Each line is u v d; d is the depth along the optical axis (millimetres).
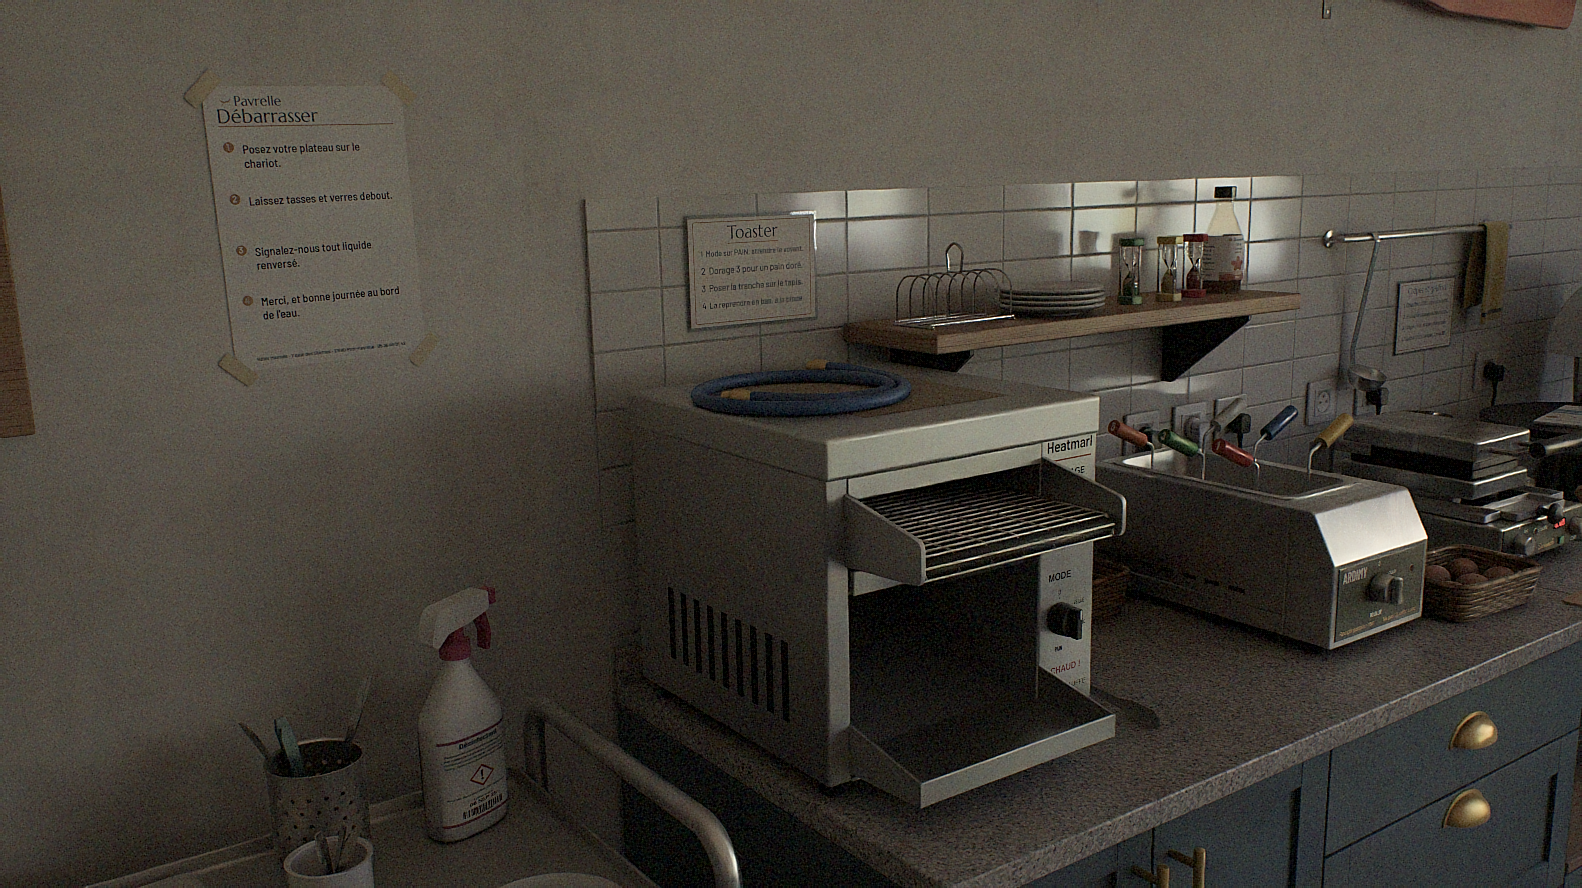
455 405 1577
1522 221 2896
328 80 1438
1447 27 2630
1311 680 1685
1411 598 1839
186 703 1455
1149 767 1453
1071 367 2159
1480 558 2029
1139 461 2079
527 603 1672
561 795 1744
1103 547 2047
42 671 1368
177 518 1420
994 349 2055
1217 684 1680
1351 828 1673
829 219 1838
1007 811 1361
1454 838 1850
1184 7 2189
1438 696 1676
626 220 1660
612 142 1640
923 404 1474
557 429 1659
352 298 1488
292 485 1483
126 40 1322
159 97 1347
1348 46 2457
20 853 1383
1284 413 2019
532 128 1579
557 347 1641
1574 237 3038
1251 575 1828
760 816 1480
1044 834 1312
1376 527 1791
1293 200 2423
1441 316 2760
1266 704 1614
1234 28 2268
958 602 1629
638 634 1765
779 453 1363
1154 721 1550
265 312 1437
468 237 1555
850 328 1864
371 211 1485
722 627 1511
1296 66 2379
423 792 1450
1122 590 1928
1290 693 1646
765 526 1408
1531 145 2881
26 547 1342
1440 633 1840
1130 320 1924
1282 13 2334
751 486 1420
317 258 1459
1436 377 2795
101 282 1343
